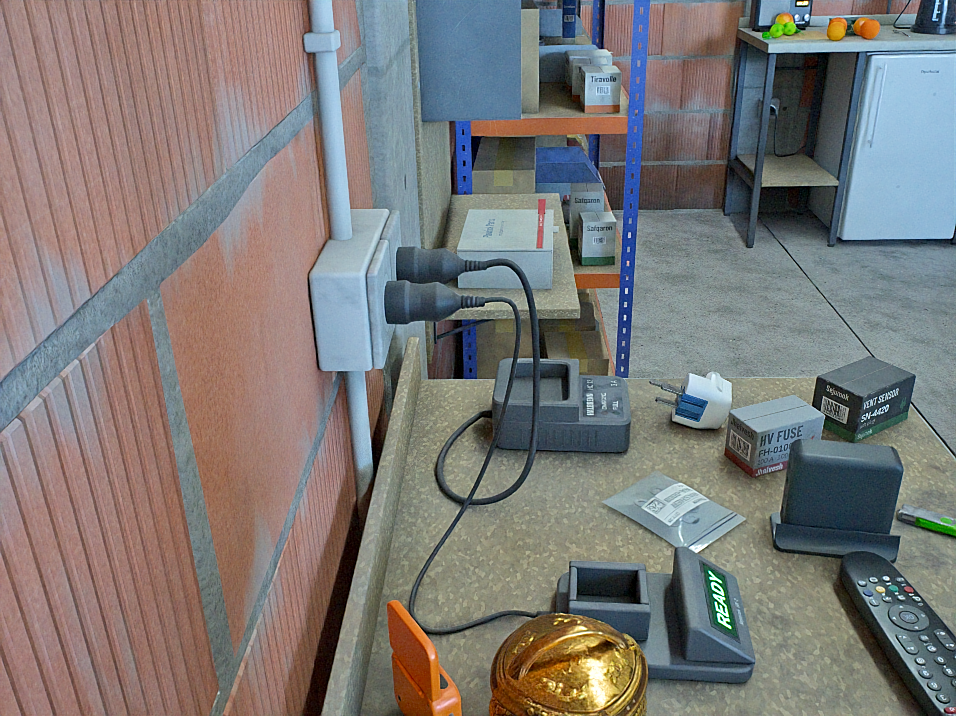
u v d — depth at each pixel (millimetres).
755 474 936
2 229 282
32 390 306
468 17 1343
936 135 3833
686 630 680
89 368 344
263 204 587
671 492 886
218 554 489
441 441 1018
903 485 920
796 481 808
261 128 578
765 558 822
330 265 716
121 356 373
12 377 294
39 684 306
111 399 363
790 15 3947
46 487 311
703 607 700
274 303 611
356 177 943
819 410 1022
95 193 346
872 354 3116
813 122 4319
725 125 4412
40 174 305
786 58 4244
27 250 297
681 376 3002
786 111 4353
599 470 958
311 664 713
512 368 772
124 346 375
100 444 353
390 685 697
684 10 4184
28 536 300
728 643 681
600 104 2205
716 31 4220
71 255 326
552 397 1016
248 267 551
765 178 4026
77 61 332
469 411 1077
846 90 3983
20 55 293
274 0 613
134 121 382
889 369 1023
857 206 3980
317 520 750
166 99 419
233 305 521
